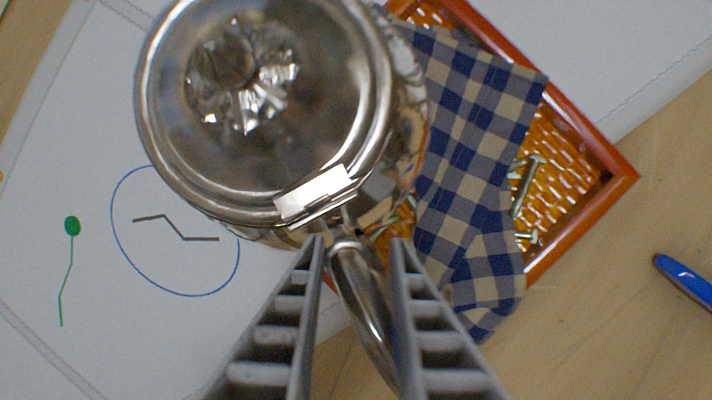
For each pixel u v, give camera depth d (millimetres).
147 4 453
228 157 150
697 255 381
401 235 409
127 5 457
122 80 461
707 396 382
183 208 455
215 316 455
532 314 408
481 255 376
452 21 384
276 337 99
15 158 488
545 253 364
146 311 468
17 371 504
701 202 378
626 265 392
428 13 396
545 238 376
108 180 468
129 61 459
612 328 396
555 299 404
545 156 385
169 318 464
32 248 489
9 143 489
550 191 386
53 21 474
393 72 156
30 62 481
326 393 441
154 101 156
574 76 393
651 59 380
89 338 481
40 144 481
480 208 367
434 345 99
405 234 407
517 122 365
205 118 133
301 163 152
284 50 137
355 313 126
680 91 377
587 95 391
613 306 395
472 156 367
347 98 151
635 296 392
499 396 82
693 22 371
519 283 366
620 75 386
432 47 369
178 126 153
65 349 488
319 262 129
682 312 385
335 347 438
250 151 147
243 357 96
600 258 396
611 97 388
